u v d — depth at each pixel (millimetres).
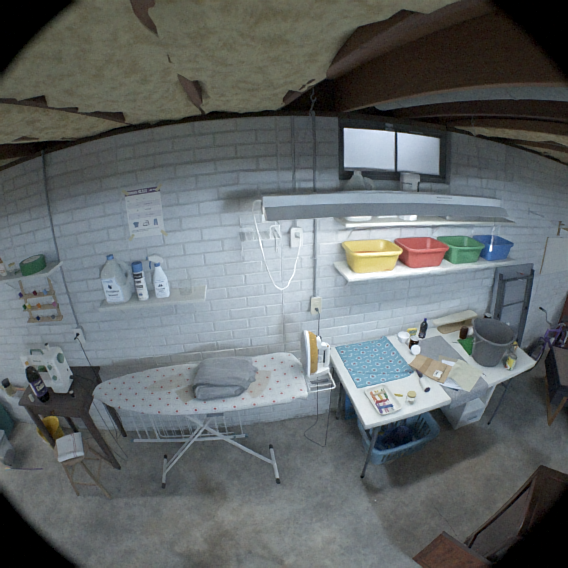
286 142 1632
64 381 1647
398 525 1472
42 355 1571
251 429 2390
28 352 1578
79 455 1490
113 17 258
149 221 1661
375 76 1169
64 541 1135
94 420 2179
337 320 2154
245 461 2084
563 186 2096
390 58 1005
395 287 2136
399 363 1937
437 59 739
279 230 1833
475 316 2259
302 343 1663
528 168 1951
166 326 1945
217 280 1883
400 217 1801
